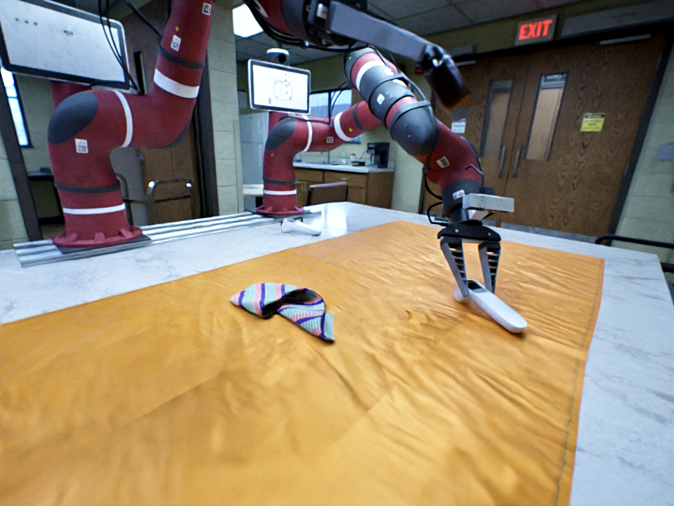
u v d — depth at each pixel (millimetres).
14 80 3940
